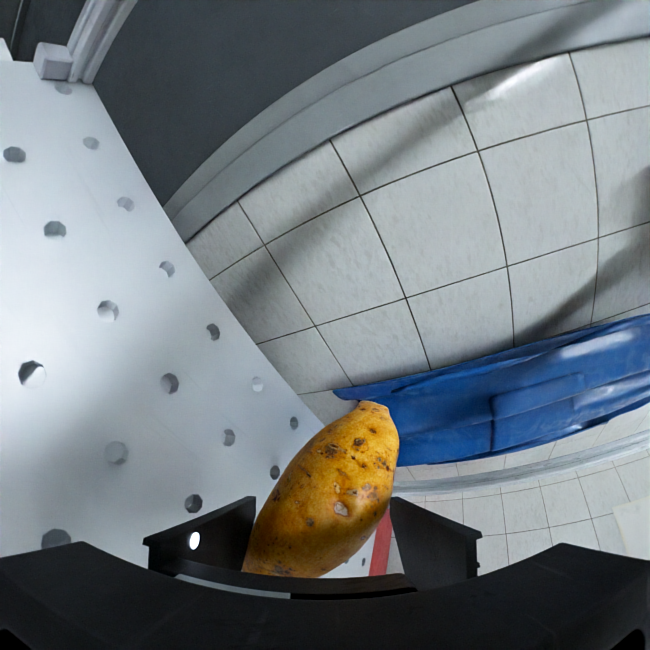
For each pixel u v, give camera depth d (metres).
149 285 0.124
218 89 0.276
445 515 0.679
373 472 0.090
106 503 0.067
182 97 0.287
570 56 0.098
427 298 0.322
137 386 0.103
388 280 0.322
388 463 0.095
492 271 0.274
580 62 0.097
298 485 0.085
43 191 0.068
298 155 0.242
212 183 0.280
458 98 0.171
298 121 0.216
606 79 0.093
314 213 0.292
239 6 0.184
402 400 0.411
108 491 0.071
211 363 0.152
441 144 0.206
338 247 0.312
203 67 0.252
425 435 0.447
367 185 0.256
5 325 0.051
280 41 0.219
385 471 0.092
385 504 0.085
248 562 0.070
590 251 0.207
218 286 0.400
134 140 0.346
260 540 0.072
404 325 0.357
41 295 0.067
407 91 0.173
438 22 0.123
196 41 0.222
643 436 0.140
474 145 0.196
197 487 0.112
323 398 0.511
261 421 0.175
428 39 0.137
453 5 0.143
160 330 0.125
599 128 0.127
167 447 0.106
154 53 0.233
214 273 0.386
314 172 0.260
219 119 0.309
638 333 0.201
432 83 0.162
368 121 0.211
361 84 0.179
